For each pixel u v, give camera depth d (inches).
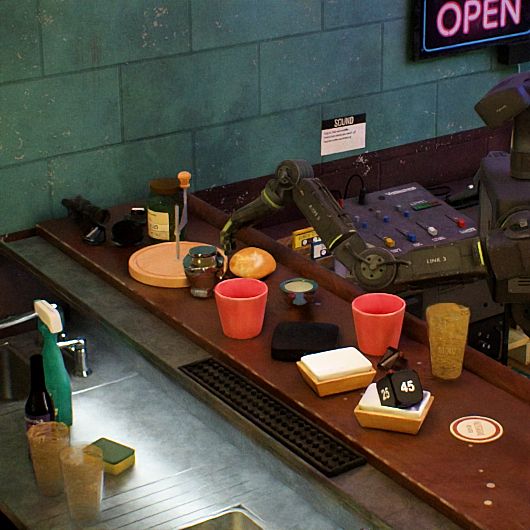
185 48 147.91
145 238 138.93
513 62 172.56
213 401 110.23
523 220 118.61
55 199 143.97
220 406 109.49
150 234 136.58
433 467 100.26
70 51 140.46
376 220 155.00
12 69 137.44
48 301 146.73
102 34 141.96
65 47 140.03
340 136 162.81
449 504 95.99
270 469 119.82
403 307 115.51
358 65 161.57
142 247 136.83
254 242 136.87
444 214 157.72
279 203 126.55
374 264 119.86
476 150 175.77
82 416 128.56
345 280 127.69
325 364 112.01
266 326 121.01
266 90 155.22
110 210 145.81
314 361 111.72
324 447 103.60
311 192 124.14
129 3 142.75
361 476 100.99
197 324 121.27
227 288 120.35
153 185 135.21
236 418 107.83
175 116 149.46
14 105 138.58
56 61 139.88
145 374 135.35
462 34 167.67
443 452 102.16
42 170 142.24
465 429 105.01
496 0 169.29
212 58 150.13
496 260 118.08
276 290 127.85
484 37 169.79
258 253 129.85
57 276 132.84
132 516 113.77
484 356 114.09
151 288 128.05
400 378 104.27
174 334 121.75
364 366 110.10
